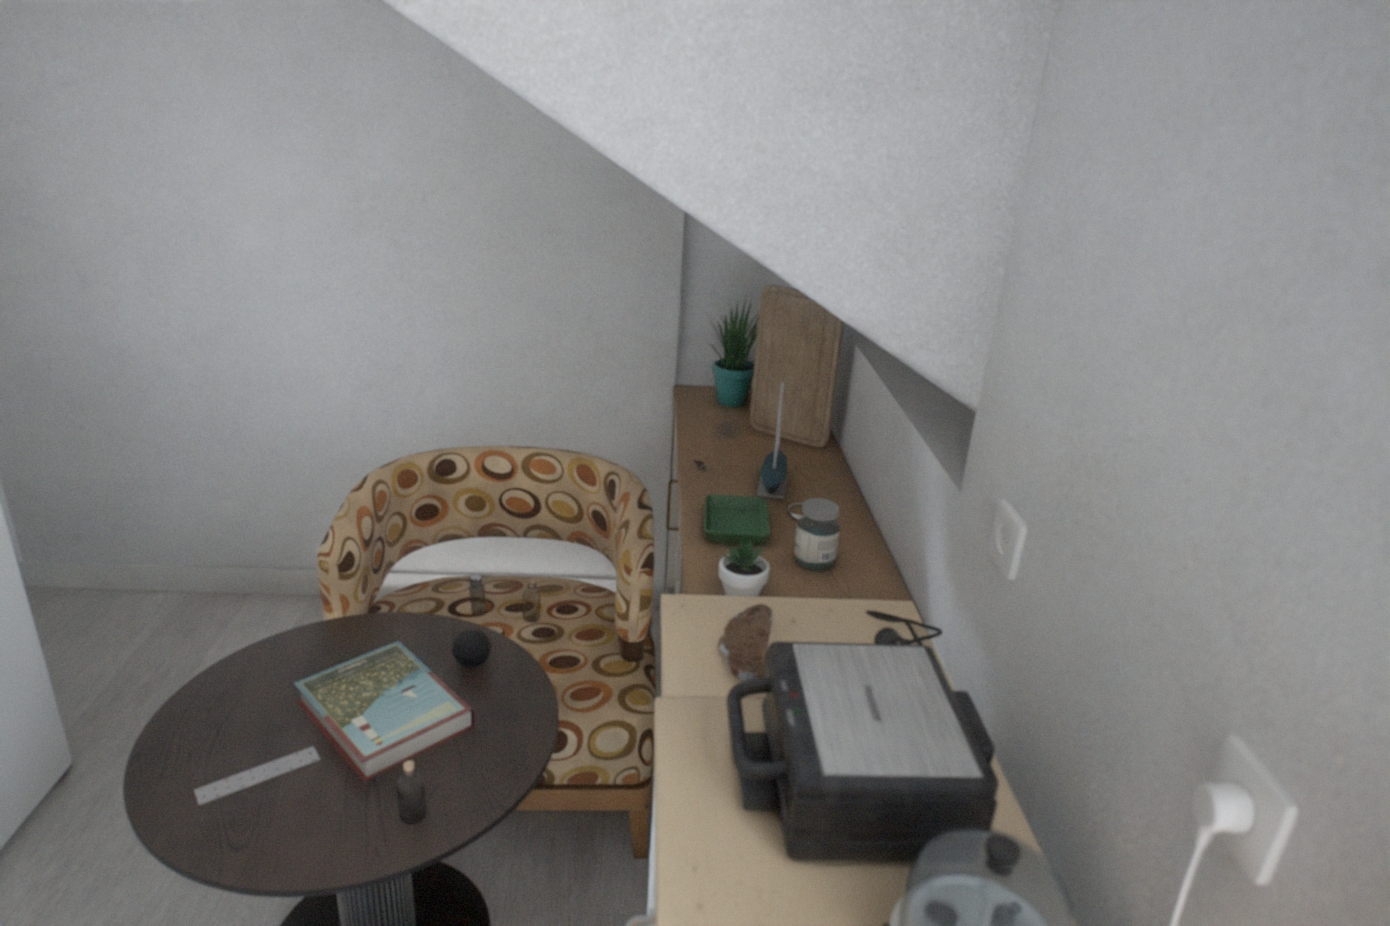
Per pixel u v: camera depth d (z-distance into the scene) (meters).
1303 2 0.714
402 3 1.124
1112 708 0.956
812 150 1.212
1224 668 0.778
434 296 2.531
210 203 2.406
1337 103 0.674
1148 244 0.921
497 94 2.328
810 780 0.907
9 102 2.288
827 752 0.942
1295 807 0.687
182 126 2.328
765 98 1.183
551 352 2.611
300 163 2.376
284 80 2.294
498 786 1.451
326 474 2.735
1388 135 0.627
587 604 2.162
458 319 2.561
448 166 2.394
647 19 1.140
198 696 1.603
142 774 1.428
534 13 1.131
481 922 1.829
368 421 2.672
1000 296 1.299
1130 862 0.911
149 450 2.680
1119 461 0.961
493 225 2.460
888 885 0.941
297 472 2.728
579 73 1.161
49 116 2.305
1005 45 1.169
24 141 2.326
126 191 2.385
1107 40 1.020
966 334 1.324
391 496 2.073
